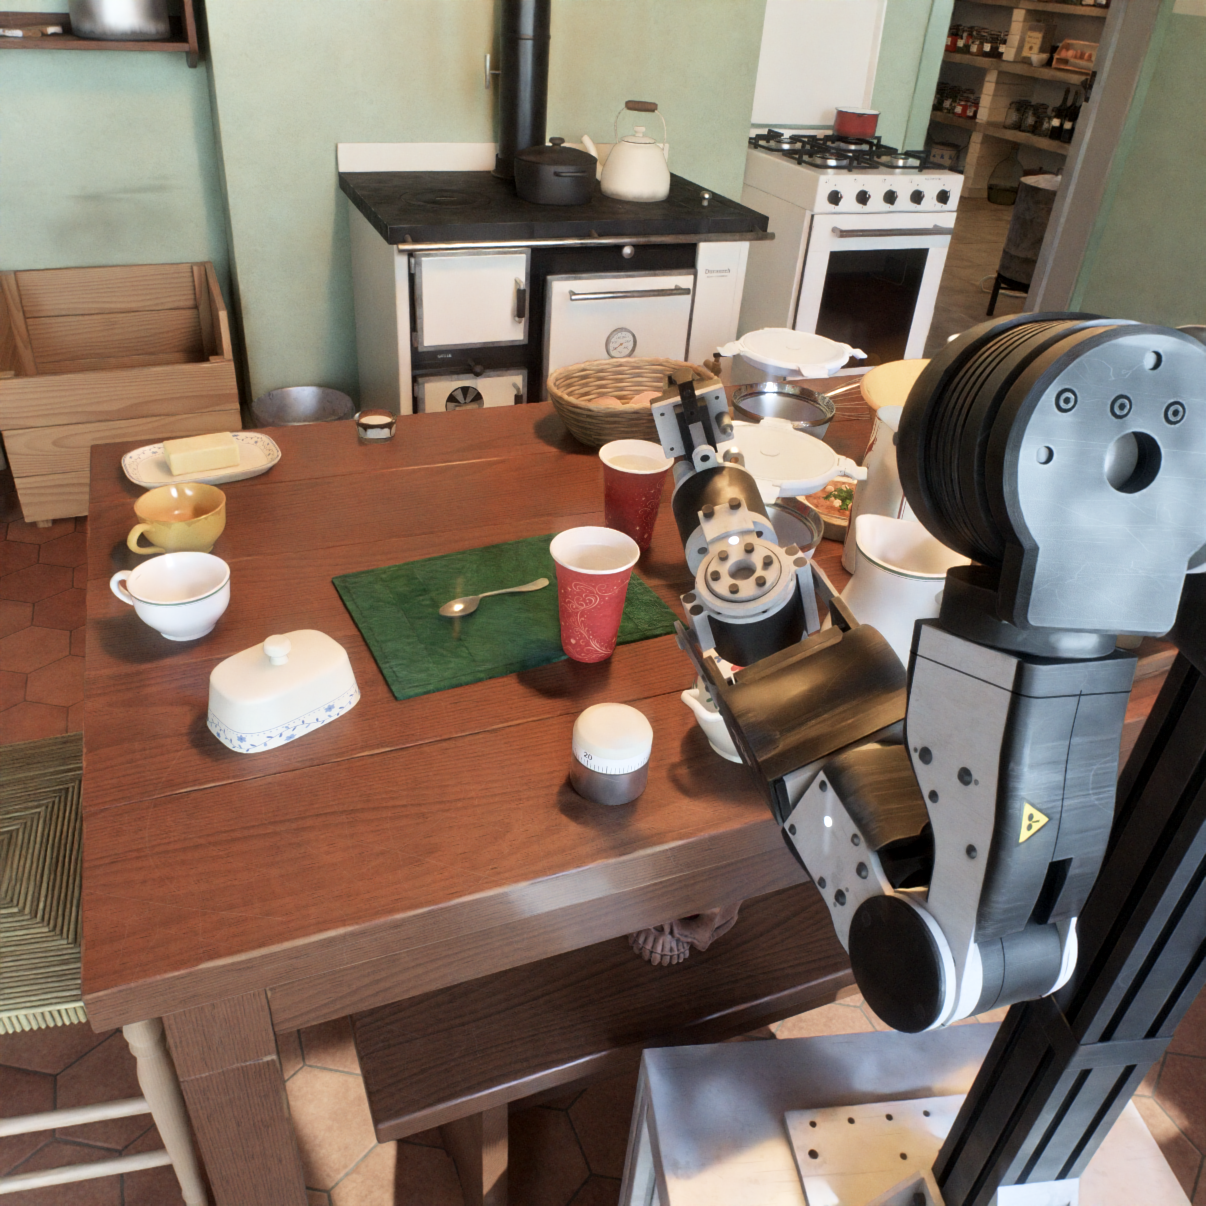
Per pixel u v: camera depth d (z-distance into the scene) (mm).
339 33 2447
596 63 2713
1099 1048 587
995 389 359
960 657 401
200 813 755
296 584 1026
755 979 1043
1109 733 399
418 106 2604
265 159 2535
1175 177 3645
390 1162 1290
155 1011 649
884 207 2859
